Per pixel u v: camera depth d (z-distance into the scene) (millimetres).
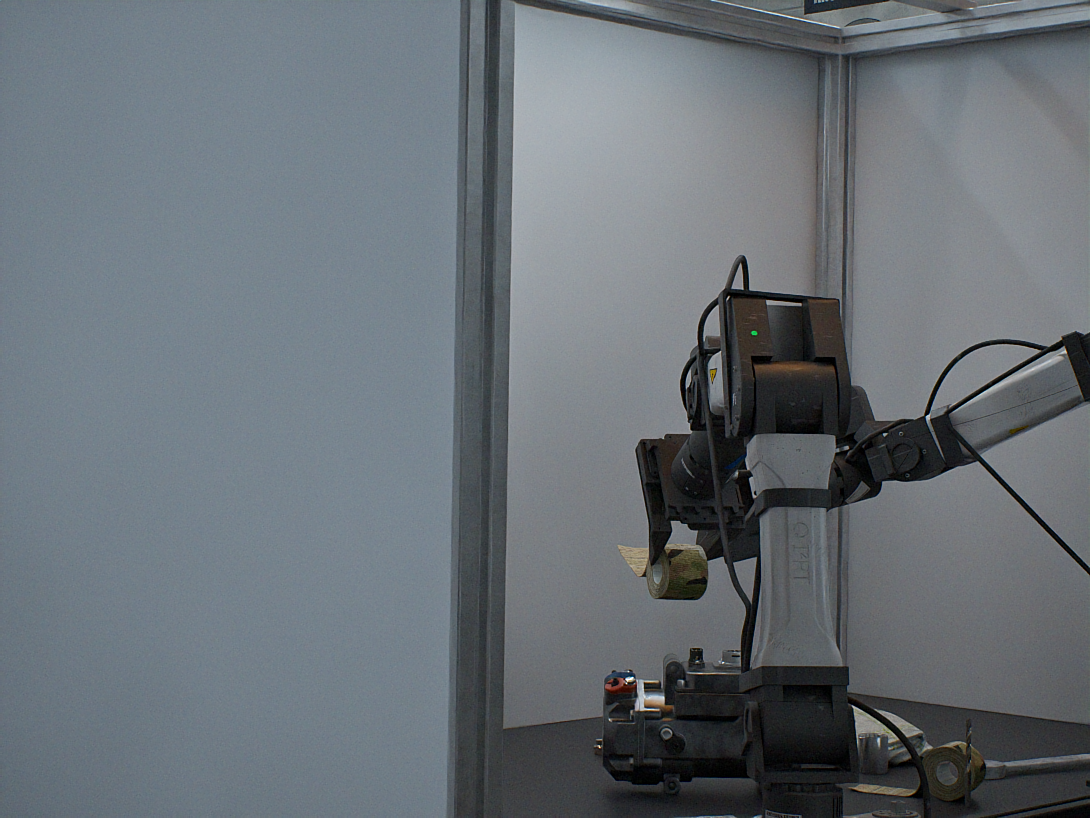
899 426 2279
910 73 3066
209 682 1471
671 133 2922
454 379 1291
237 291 1453
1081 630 2852
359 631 1353
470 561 1301
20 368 1659
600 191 2828
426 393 1309
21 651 1652
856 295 3131
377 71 1348
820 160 3132
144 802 1527
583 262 2808
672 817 2142
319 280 1388
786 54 3088
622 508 2863
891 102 3090
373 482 1345
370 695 1345
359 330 1357
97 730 1572
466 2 1294
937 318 3027
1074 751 2613
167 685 1508
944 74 3024
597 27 2821
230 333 1458
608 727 2262
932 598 3027
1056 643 2879
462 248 1294
